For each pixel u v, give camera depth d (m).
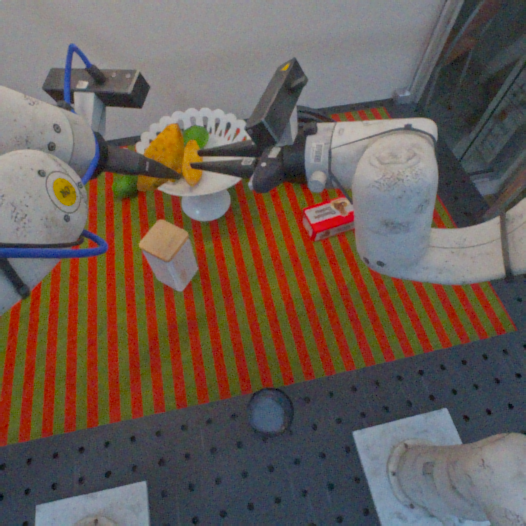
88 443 0.669
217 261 0.863
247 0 0.822
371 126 0.367
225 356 0.750
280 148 0.427
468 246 0.353
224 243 0.888
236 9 0.834
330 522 0.606
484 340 0.761
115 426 0.684
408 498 0.600
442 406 0.697
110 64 0.882
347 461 0.652
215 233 0.902
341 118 1.112
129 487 0.620
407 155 0.296
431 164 0.297
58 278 0.843
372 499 0.617
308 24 0.899
